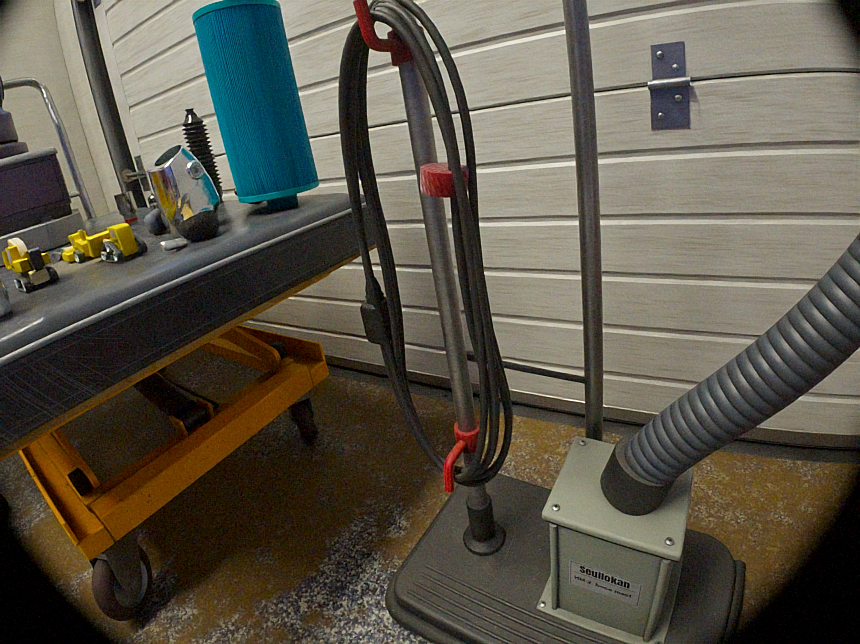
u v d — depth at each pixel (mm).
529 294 801
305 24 828
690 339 680
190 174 542
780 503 560
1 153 642
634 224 664
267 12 541
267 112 561
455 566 533
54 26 1422
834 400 589
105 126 1270
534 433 825
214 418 686
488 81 696
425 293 924
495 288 832
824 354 250
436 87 324
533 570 509
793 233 552
